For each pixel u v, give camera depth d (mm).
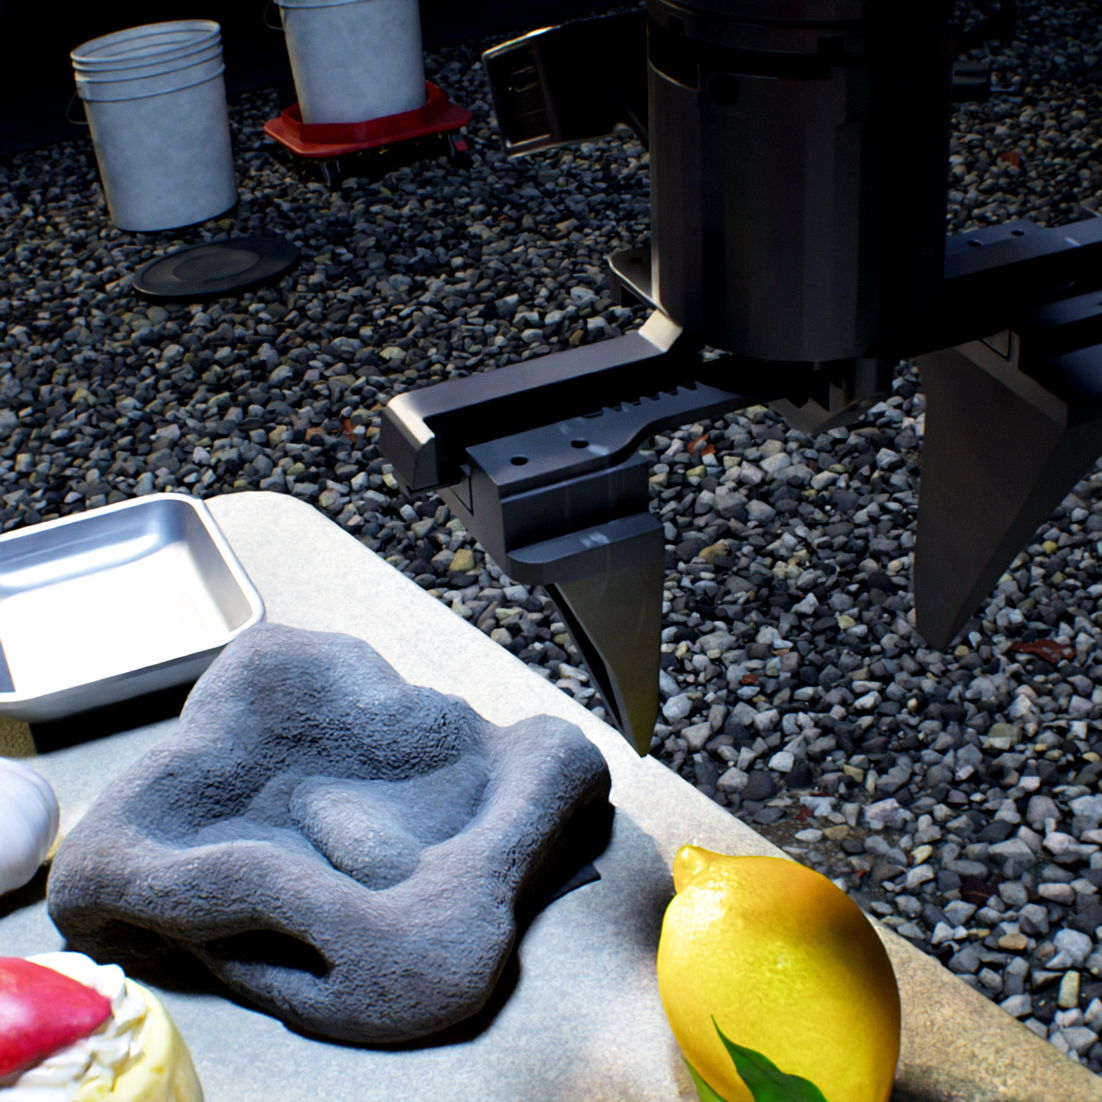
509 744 613
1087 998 1623
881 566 2361
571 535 363
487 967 542
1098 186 3561
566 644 2267
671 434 2769
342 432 2908
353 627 774
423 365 3086
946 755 1970
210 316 3440
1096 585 2236
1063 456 407
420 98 4077
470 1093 528
